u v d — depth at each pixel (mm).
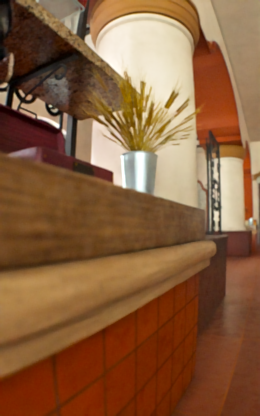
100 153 1586
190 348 793
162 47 1536
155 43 1526
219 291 1725
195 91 4189
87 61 759
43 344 222
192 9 1659
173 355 645
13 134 641
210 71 3611
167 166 1484
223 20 3261
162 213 534
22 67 764
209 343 1123
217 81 3861
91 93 971
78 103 1054
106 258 332
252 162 8645
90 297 252
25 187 232
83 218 308
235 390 735
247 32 3457
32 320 185
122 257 354
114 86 922
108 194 358
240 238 4798
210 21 2647
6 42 629
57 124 4565
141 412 471
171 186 1486
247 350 1022
